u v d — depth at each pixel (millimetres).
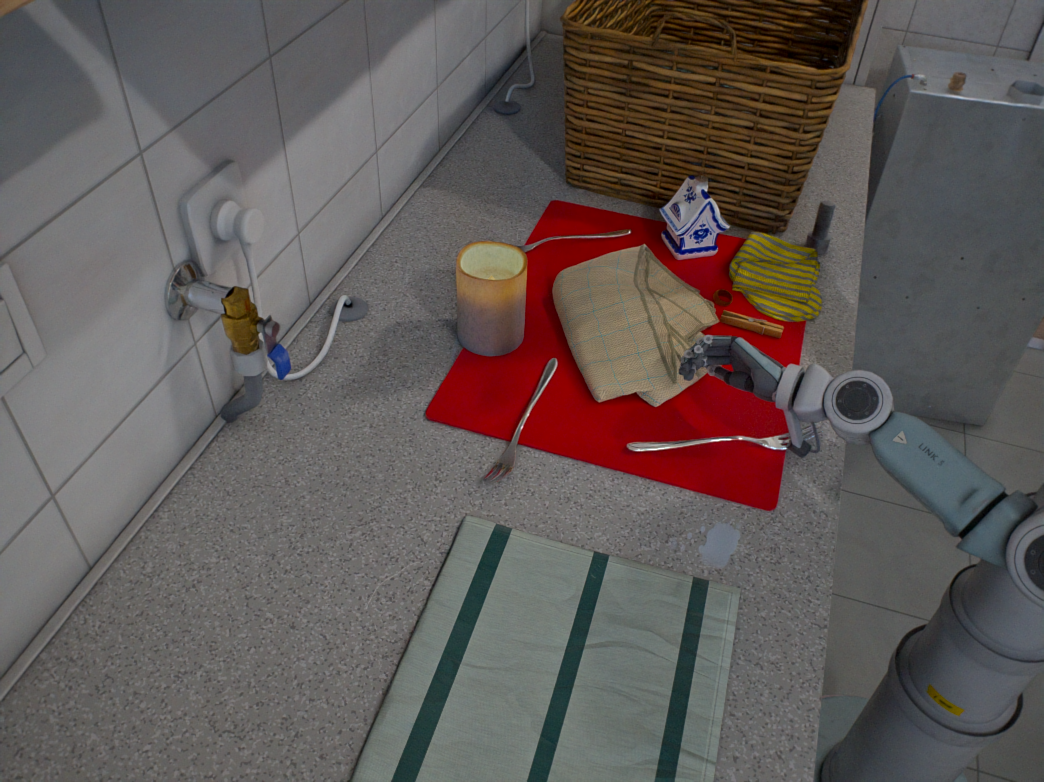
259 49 816
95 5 614
